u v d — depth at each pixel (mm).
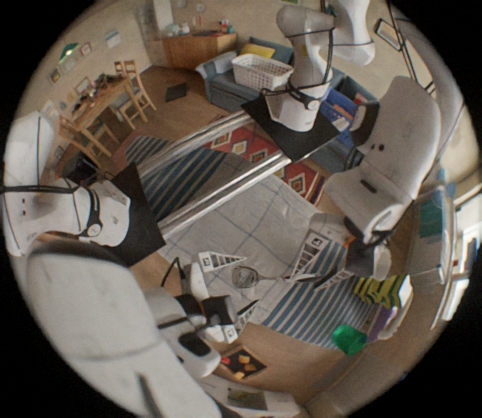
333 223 172
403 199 90
